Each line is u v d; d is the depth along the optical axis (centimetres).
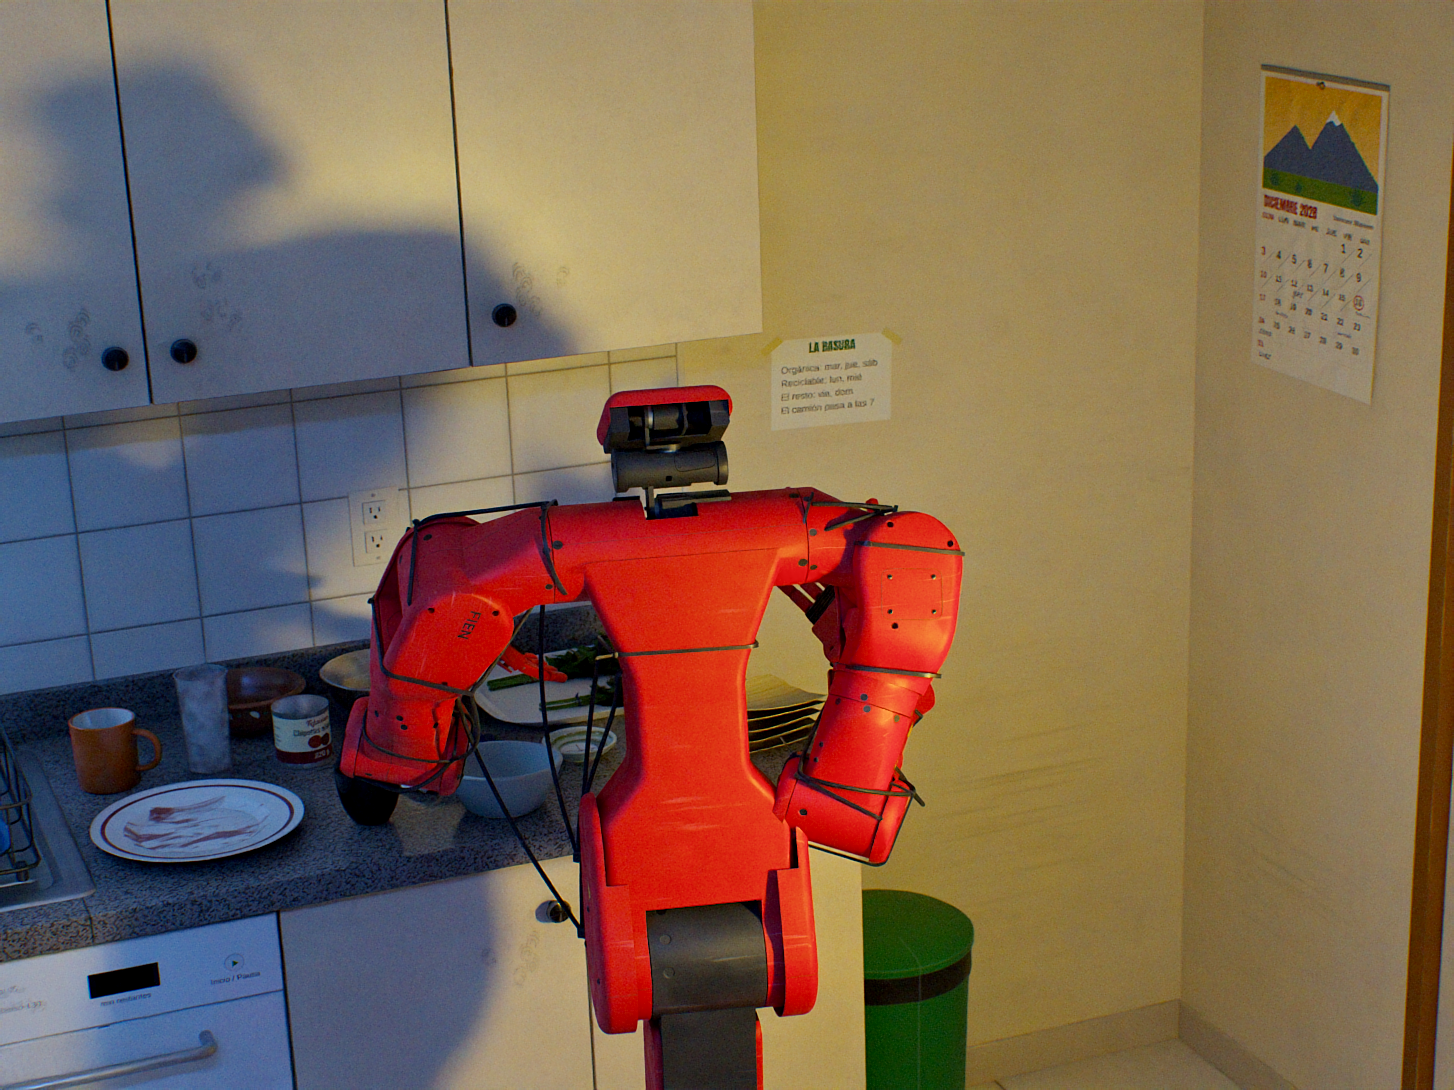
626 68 322.7
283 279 314.4
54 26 296.1
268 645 362.1
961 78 376.6
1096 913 429.7
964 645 405.0
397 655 256.1
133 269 307.4
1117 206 392.3
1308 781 394.5
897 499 393.0
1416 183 347.5
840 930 339.4
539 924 322.6
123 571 351.4
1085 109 385.5
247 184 309.5
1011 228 386.7
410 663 256.8
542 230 324.8
